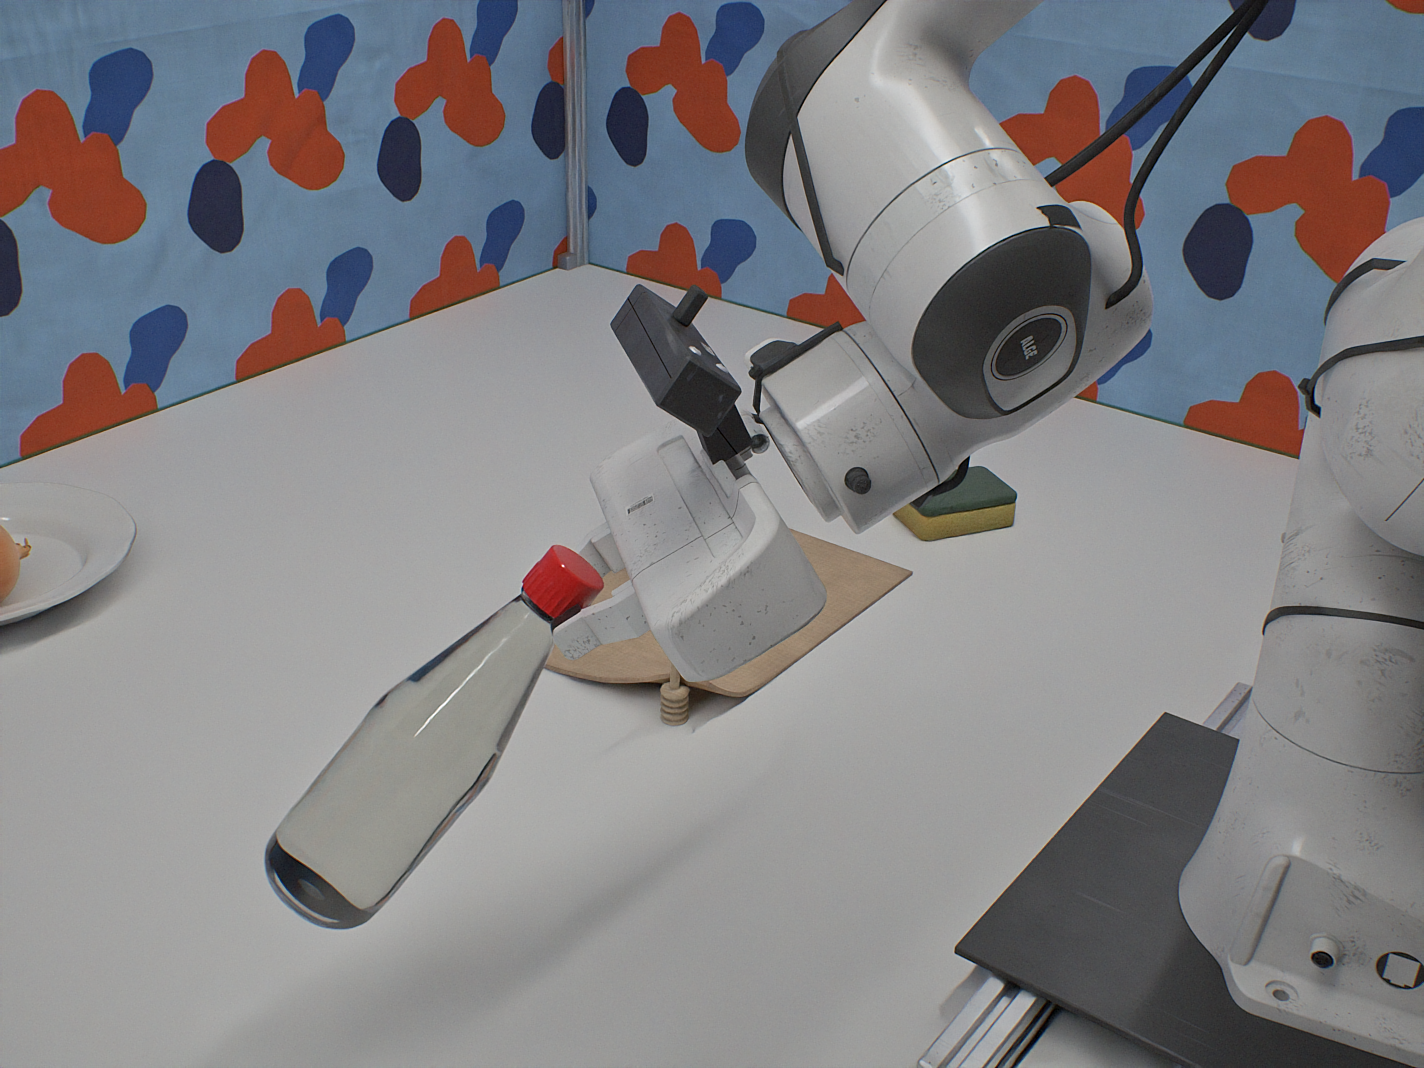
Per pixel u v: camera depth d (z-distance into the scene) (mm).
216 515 1378
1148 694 1165
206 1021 856
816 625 1233
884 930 934
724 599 673
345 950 907
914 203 645
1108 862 938
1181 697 1163
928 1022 869
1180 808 985
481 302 1876
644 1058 841
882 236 653
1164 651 1219
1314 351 1493
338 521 1374
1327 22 1381
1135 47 1490
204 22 1482
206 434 1526
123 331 1512
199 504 1395
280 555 1317
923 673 1182
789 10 1701
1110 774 1015
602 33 1865
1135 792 999
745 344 1776
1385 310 685
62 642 1190
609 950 913
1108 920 893
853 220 664
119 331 1508
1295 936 830
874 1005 880
